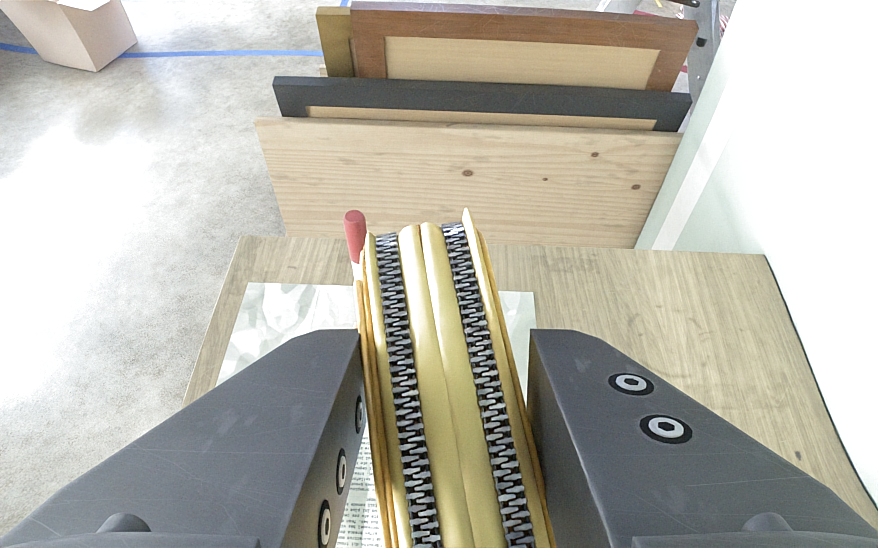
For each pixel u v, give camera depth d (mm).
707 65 1769
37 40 2396
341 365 107
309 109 849
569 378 102
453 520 100
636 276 581
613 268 587
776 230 588
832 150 493
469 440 107
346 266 577
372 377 117
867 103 451
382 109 846
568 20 722
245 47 2584
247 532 63
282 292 551
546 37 747
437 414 108
